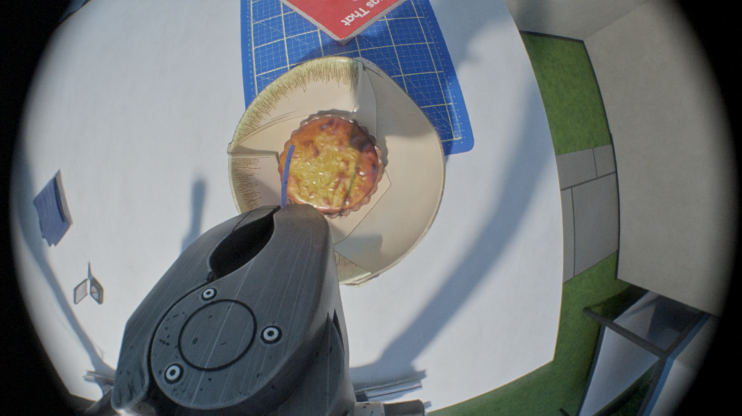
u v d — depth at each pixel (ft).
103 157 0.869
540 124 1.039
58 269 0.871
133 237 0.929
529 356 1.162
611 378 3.453
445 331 1.088
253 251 0.357
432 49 0.964
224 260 0.283
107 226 0.905
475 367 1.129
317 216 0.366
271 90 0.740
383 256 0.851
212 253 0.256
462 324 1.092
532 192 1.063
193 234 0.961
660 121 2.355
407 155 0.907
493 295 1.092
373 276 0.803
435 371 1.109
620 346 3.334
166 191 0.931
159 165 0.917
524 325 1.130
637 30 2.137
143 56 0.842
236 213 0.971
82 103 0.811
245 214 0.389
